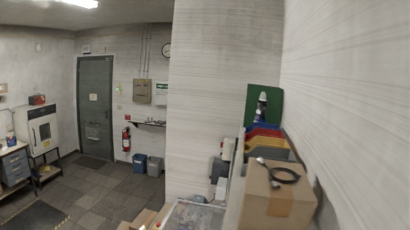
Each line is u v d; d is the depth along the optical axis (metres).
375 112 0.271
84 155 4.245
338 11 0.413
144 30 3.420
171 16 2.913
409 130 0.178
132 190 3.267
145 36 3.443
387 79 0.235
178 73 1.555
